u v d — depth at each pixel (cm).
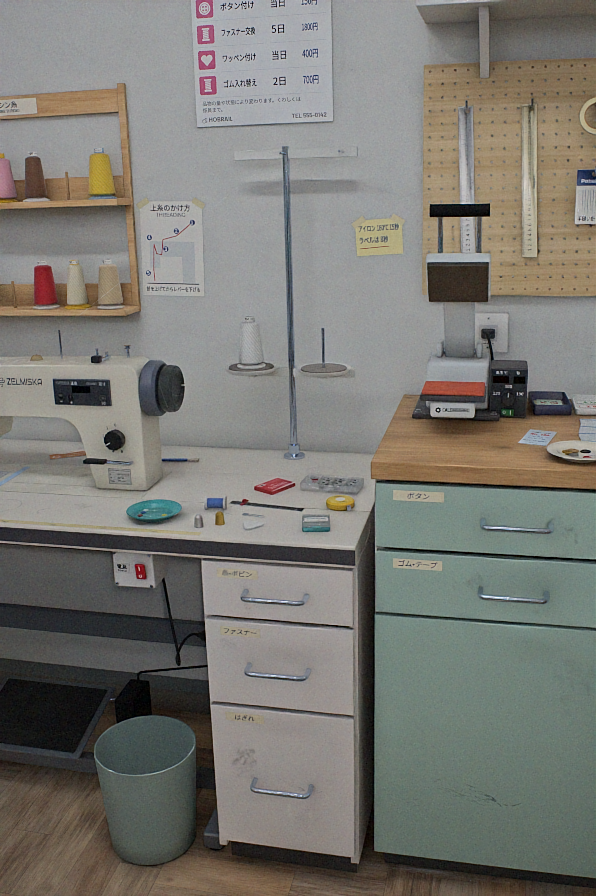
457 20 171.7
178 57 187.9
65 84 194.9
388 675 160.8
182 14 185.2
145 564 161.8
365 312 194.6
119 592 229.2
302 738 164.0
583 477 142.3
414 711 161.7
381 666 160.6
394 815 169.1
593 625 149.4
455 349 180.1
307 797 163.6
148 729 192.4
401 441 160.7
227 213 195.1
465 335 176.8
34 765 213.3
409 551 153.9
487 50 166.9
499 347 188.0
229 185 193.3
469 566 151.4
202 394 208.5
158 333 206.7
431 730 162.0
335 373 184.3
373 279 192.1
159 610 228.0
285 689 161.8
